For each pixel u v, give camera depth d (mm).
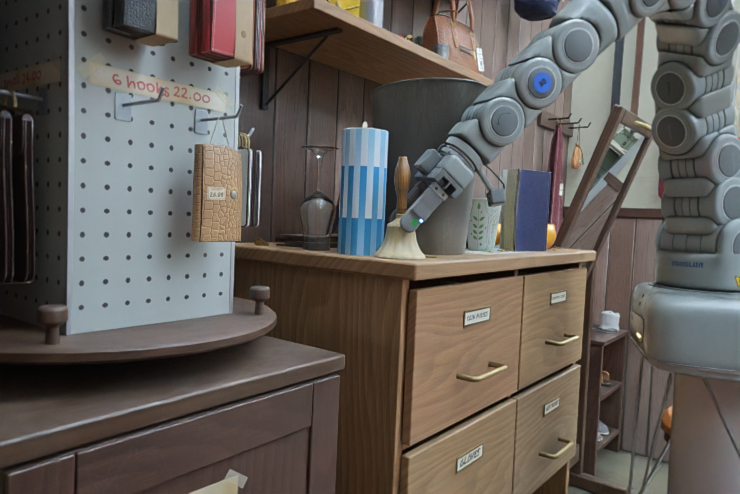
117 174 622
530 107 900
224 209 675
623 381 2466
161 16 585
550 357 1319
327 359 743
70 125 580
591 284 2057
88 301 607
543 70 885
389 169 1035
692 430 1157
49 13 598
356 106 1414
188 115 685
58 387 585
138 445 541
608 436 2353
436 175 869
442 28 1449
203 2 640
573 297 1416
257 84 1167
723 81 1092
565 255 1315
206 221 660
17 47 645
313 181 1313
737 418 1110
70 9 573
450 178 875
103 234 614
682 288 1152
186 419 584
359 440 914
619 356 2435
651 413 2403
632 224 2431
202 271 716
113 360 553
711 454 1131
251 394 645
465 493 1028
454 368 965
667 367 1049
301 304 986
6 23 660
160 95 577
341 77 1363
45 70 605
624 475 2232
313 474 738
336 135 1366
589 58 904
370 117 1460
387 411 879
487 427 1082
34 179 629
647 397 2411
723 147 1100
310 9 963
